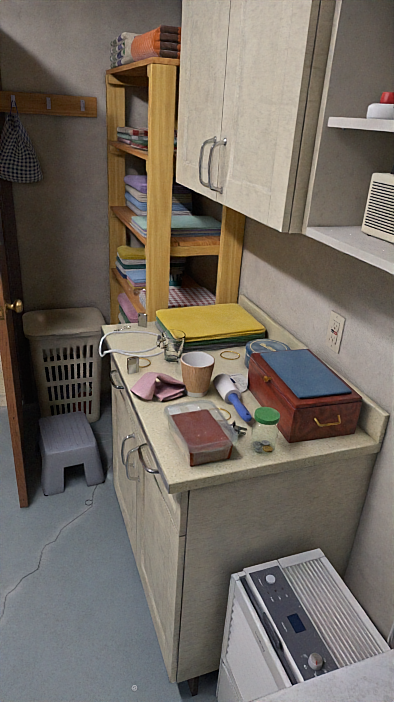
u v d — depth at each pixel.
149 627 1.750
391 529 1.320
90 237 2.708
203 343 1.740
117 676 1.593
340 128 1.010
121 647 1.680
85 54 2.333
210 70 1.379
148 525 1.579
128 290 2.415
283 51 1.022
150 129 1.709
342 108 0.993
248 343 1.677
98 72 2.383
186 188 2.321
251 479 1.219
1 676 1.573
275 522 1.322
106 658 1.643
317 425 1.291
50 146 2.450
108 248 2.767
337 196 1.075
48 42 2.265
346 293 1.408
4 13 2.166
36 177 2.426
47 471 2.273
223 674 1.413
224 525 1.258
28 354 2.863
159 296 1.989
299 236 1.614
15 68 2.265
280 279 1.760
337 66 0.953
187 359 1.491
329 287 1.483
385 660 0.822
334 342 1.475
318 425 1.268
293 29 0.970
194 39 1.467
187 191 2.325
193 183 1.589
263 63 1.096
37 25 2.224
